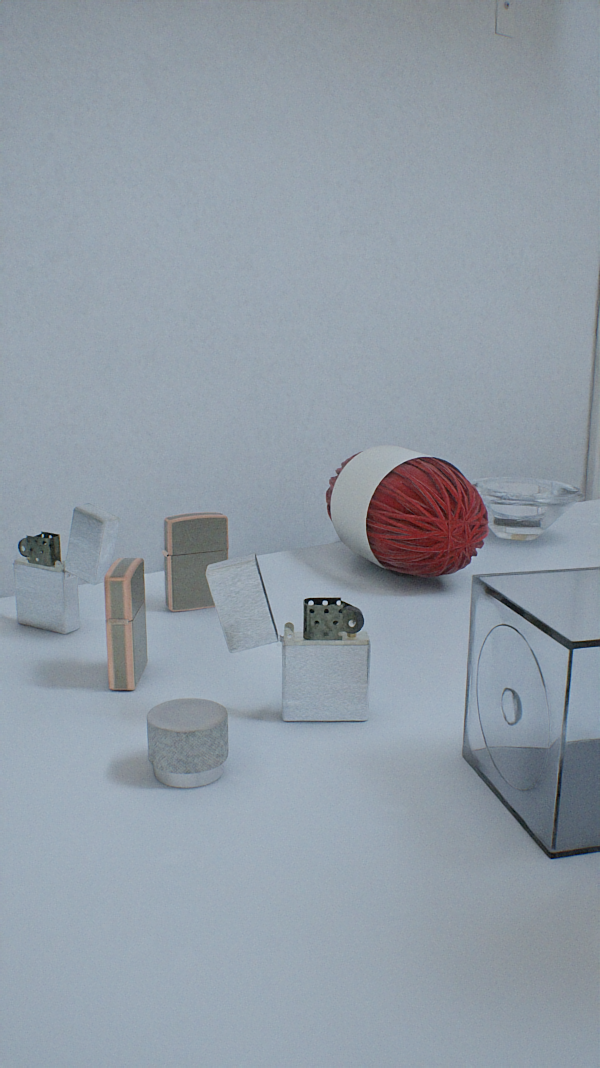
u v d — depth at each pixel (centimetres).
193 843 30.8
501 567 64.7
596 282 103.6
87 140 68.0
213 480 80.2
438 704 42.0
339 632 40.3
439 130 86.6
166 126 71.3
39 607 51.0
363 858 30.0
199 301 76.0
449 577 62.2
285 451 83.9
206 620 53.2
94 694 42.8
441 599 57.4
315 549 69.2
